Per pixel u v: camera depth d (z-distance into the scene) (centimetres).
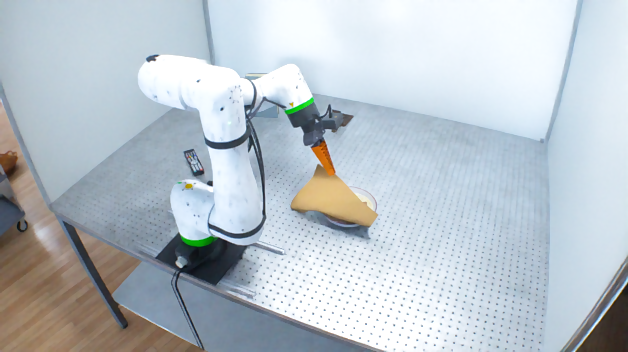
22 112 136.1
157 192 163.3
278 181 166.6
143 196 161.6
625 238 67.5
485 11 163.1
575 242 102.1
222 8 218.7
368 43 196.4
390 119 202.4
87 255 178.5
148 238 142.8
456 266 128.6
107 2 160.1
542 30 155.8
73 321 214.4
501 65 173.7
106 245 264.7
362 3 185.6
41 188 150.7
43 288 232.7
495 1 158.5
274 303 120.5
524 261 127.8
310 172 170.5
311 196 145.7
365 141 187.5
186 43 217.0
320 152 138.7
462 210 149.3
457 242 136.8
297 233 143.4
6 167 344.6
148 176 172.1
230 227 110.6
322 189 144.8
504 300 116.4
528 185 159.0
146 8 182.7
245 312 196.5
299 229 144.9
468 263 129.2
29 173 335.9
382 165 172.8
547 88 169.1
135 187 166.3
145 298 202.7
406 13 179.6
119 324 210.8
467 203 152.2
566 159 136.1
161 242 141.2
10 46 123.3
